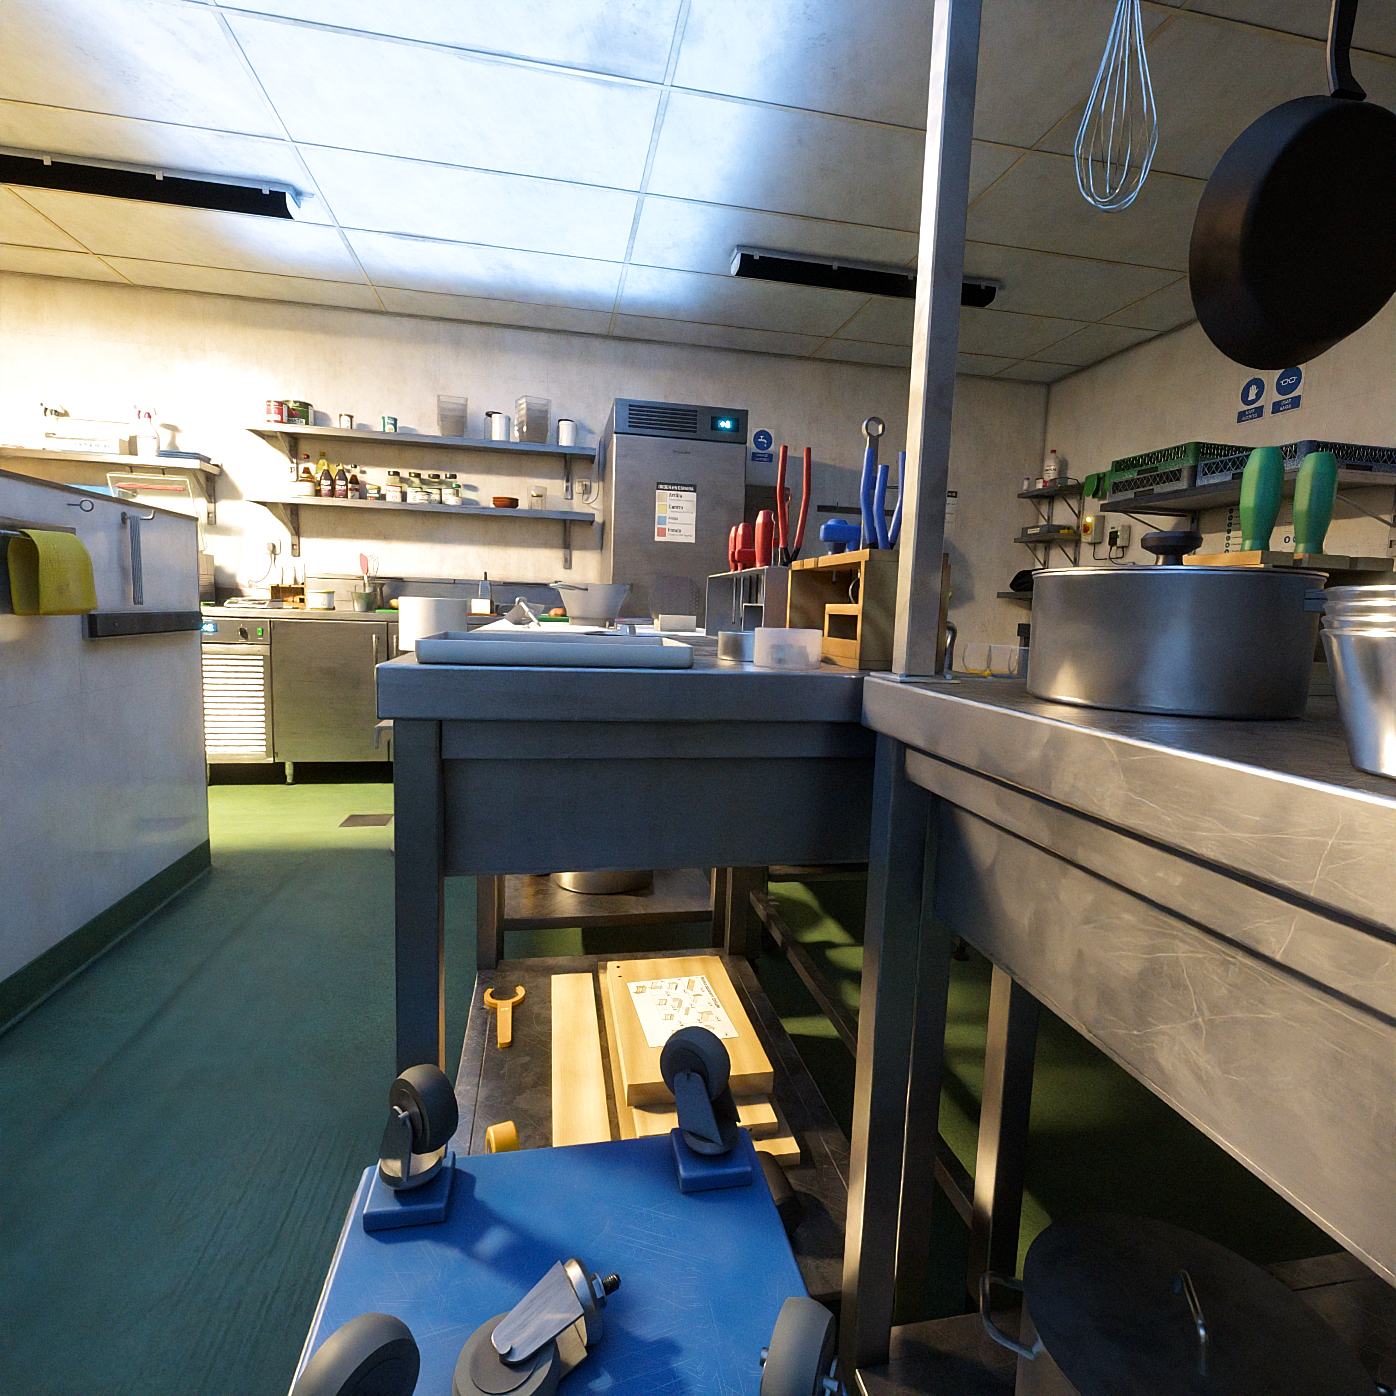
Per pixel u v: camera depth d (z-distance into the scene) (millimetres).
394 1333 375
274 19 2091
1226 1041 400
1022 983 571
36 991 1754
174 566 2380
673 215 3066
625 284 3742
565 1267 492
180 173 2861
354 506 4035
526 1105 1154
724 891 1794
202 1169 1267
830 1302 1065
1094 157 2583
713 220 3094
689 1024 1261
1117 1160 1367
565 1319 461
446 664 692
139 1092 1455
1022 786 490
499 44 2159
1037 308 3850
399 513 4361
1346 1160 340
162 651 2312
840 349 4552
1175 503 3686
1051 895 540
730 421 3956
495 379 4379
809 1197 993
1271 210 623
